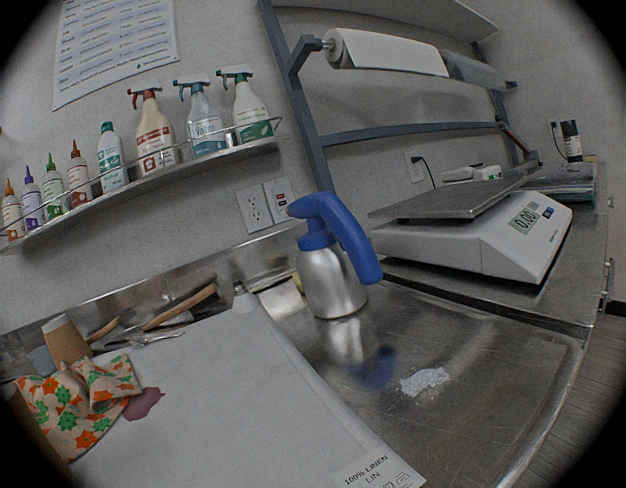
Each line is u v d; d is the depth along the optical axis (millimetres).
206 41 519
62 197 361
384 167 749
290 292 480
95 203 368
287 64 519
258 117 516
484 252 262
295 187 645
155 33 451
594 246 191
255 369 251
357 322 301
